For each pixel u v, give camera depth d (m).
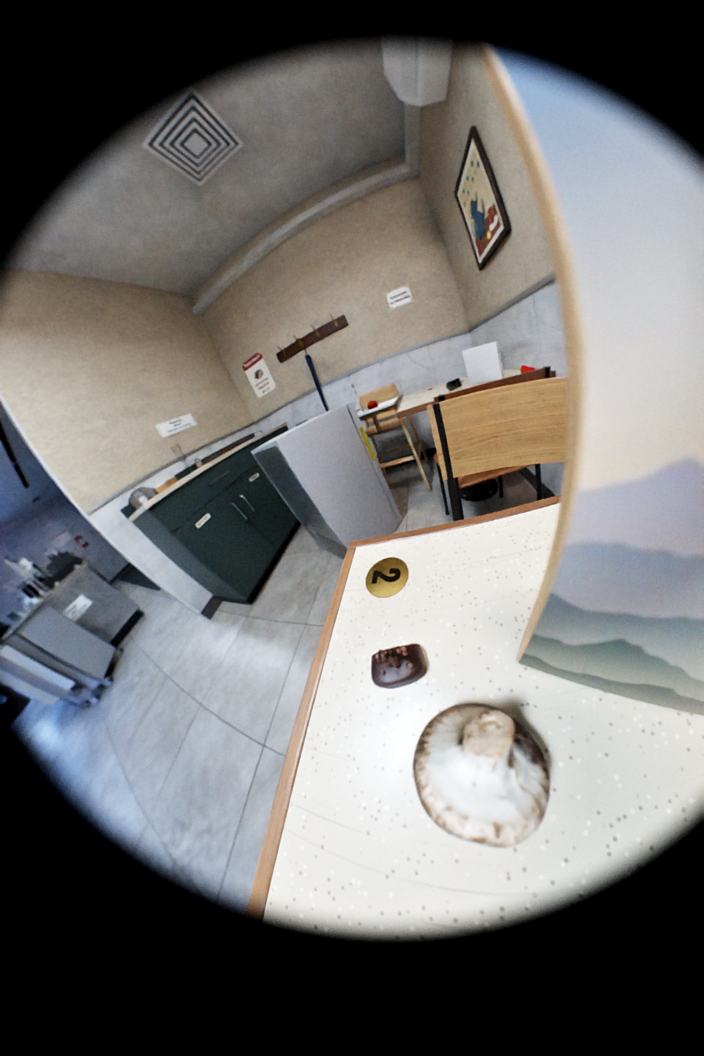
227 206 0.601
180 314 1.103
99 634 0.827
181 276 0.913
